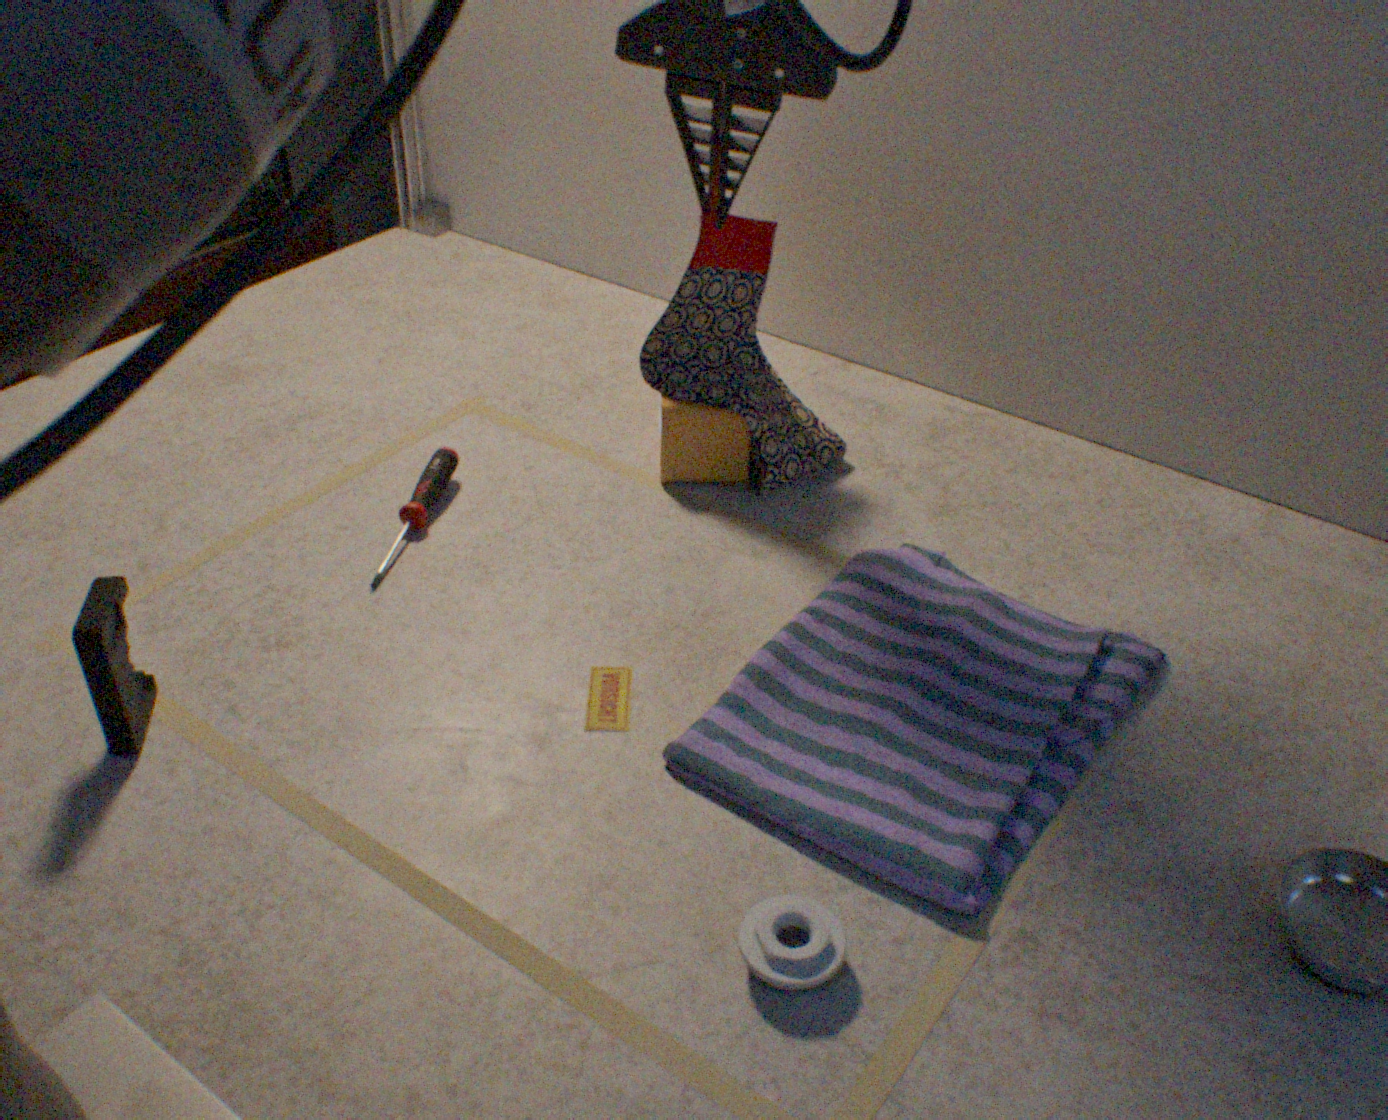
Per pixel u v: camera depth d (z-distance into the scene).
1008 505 0.994
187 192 0.261
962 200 1.041
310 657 0.830
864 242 1.117
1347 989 0.629
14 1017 0.606
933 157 1.038
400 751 0.762
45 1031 0.600
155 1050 0.579
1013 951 0.652
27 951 0.637
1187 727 0.792
